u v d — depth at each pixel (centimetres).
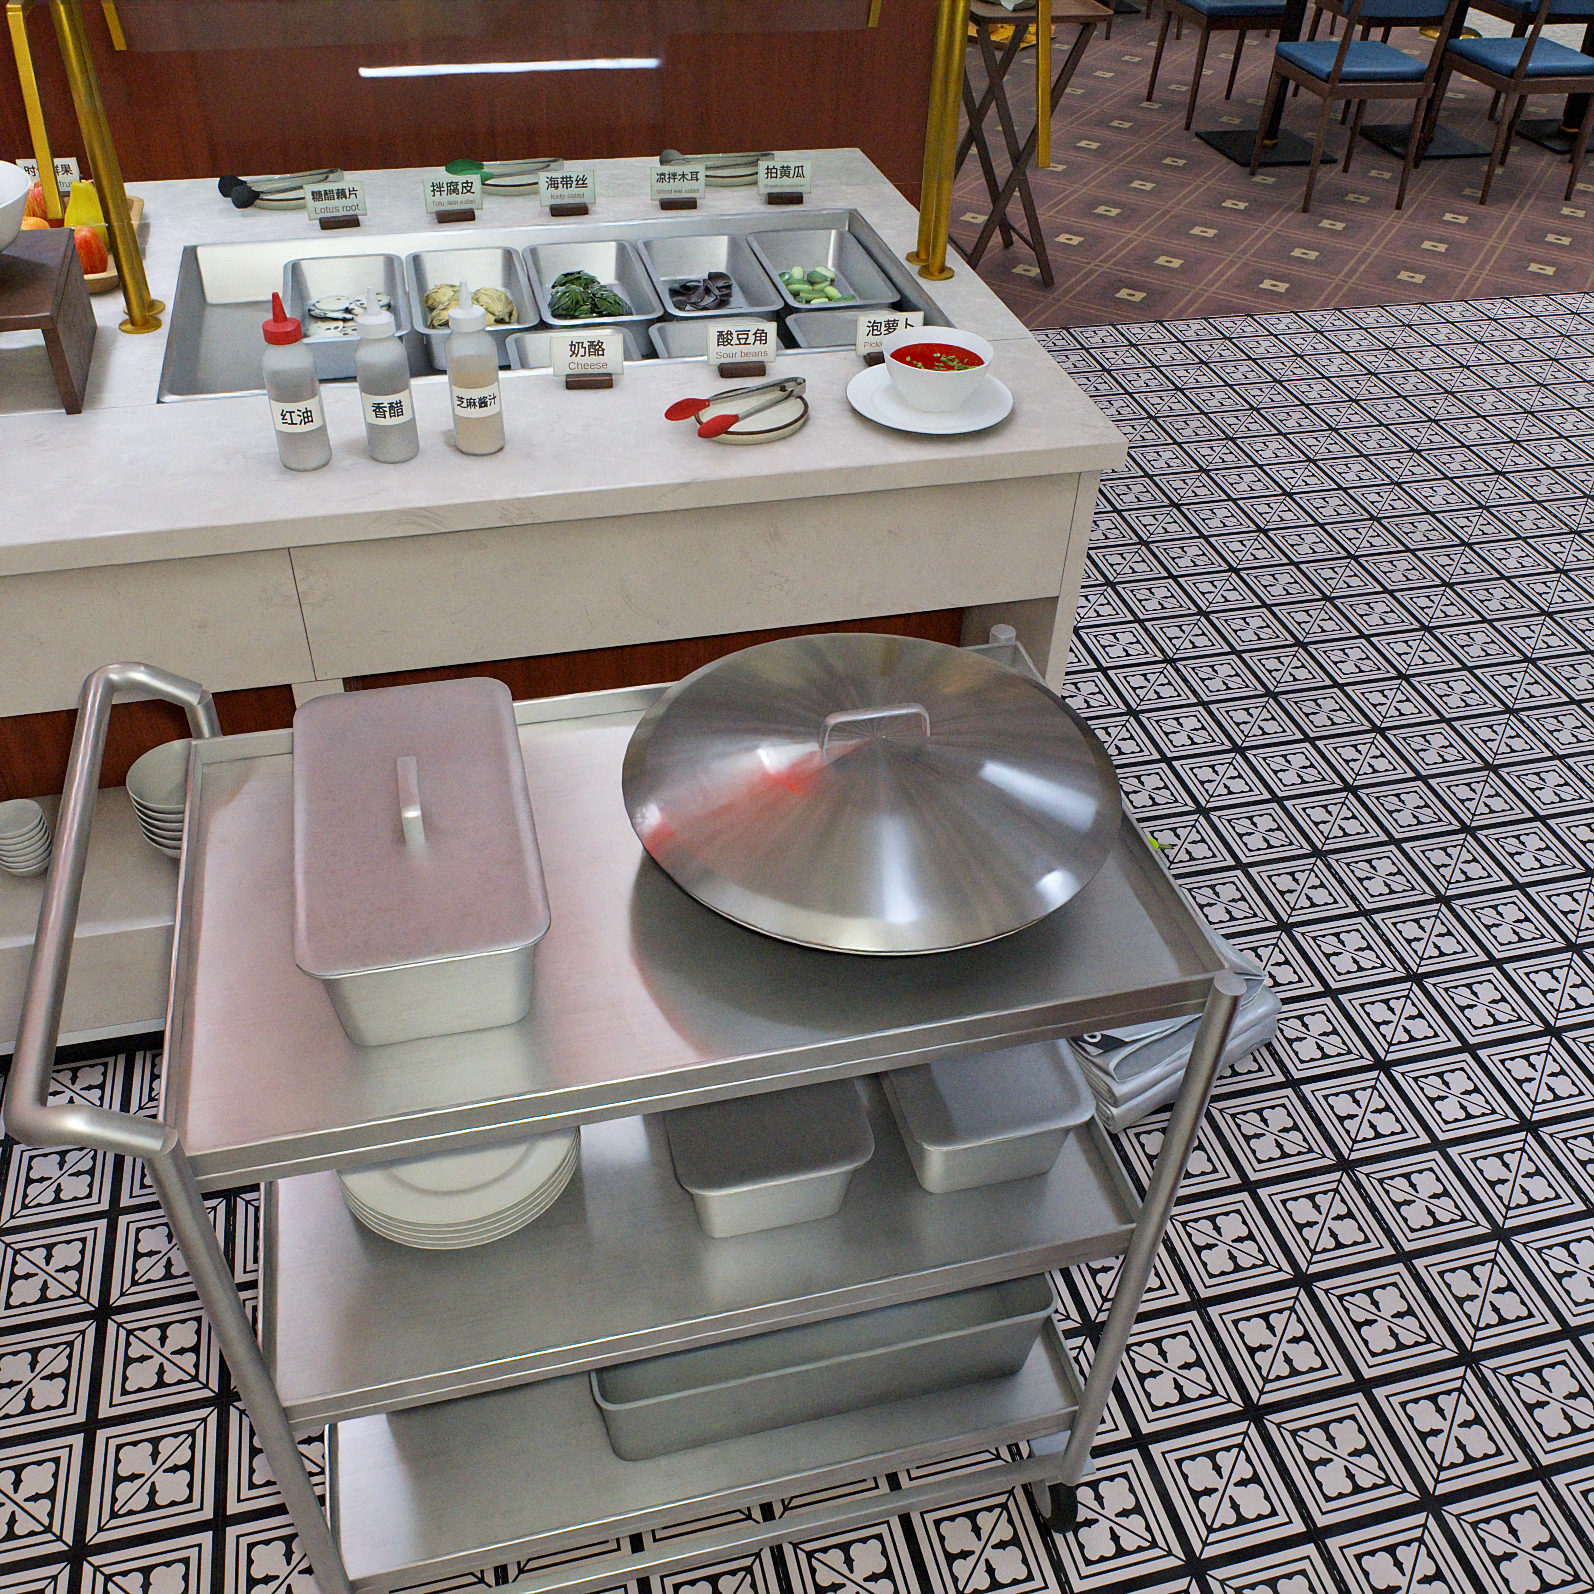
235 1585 161.0
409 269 223.4
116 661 170.4
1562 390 416.0
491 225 233.2
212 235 226.4
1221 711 291.9
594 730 136.9
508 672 222.3
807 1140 129.9
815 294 233.4
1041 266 456.8
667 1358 159.5
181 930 112.4
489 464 171.9
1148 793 271.5
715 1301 128.9
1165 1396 181.4
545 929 102.6
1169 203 529.5
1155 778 275.0
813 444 178.4
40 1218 195.5
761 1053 104.7
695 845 111.8
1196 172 558.7
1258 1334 188.3
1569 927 247.7
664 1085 103.9
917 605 193.8
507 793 113.7
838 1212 136.2
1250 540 344.4
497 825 110.9
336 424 178.6
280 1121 101.9
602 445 176.4
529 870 107.0
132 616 167.3
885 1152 141.6
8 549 155.7
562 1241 133.0
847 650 131.3
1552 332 448.9
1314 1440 177.6
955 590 193.8
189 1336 183.4
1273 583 330.0
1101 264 479.8
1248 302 458.7
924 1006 112.0
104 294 207.4
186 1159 94.8
